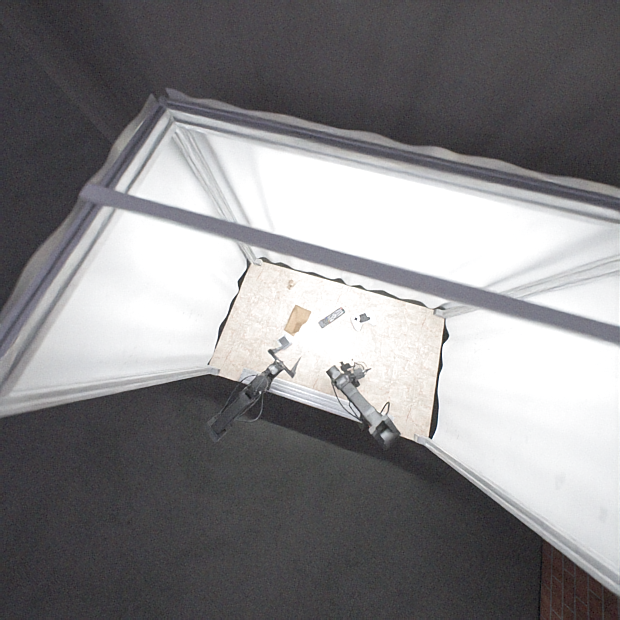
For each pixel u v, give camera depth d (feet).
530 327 2.390
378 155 1.400
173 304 2.505
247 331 3.875
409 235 2.295
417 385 3.615
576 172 1.563
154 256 1.986
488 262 2.354
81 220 1.283
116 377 1.860
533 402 2.115
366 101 1.569
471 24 1.110
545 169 1.608
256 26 1.380
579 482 1.664
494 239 2.010
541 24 1.045
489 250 2.182
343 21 1.241
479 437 2.639
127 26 1.610
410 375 3.658
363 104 1.592
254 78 1.663
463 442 2.845
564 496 1.717
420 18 1.144
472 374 2.961
